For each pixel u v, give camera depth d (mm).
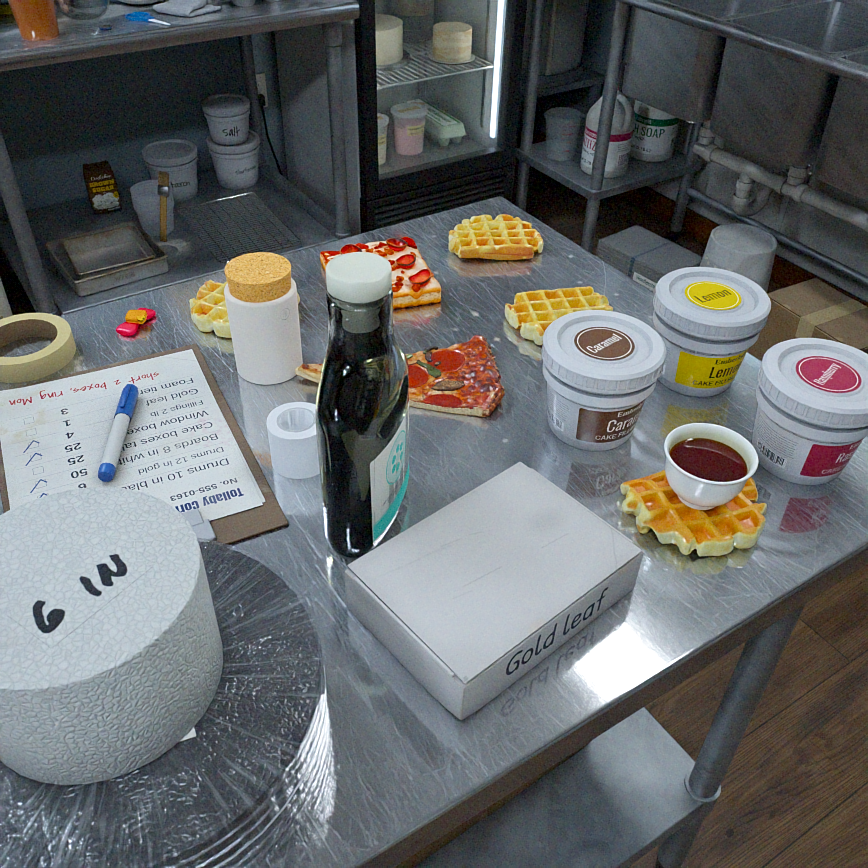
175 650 487
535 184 3487
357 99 2515
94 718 469
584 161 2827
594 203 2774
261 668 569
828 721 1639
